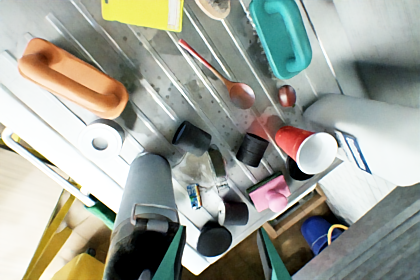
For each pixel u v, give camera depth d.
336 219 1.875
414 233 0.478
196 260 0.558
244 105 0.445
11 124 0.372
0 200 0.492
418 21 0.326
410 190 0.464
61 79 0.284
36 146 0.391
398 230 0.462
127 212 0.264
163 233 0.237
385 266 0.497
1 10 0.326
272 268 0.109
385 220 0.451
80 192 0.480
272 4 0.341
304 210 1.629
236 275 1.819
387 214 0.456
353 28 0.429
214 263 1.722
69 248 1.402
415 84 0.398
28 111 0.371
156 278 0.100
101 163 0.431
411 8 0.322
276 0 0.331
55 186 0.510
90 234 1.404
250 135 0.467
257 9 0.363
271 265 0.111
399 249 0.484
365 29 0.408
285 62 0.403
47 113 0.382
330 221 1.866
